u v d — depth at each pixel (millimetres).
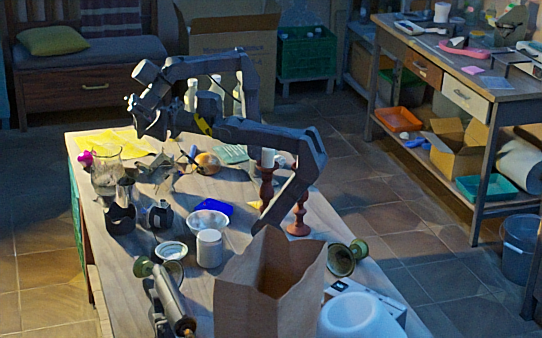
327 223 2554
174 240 2427
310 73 5506
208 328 2059
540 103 3621
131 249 2374
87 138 3038
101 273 2258
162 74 2527
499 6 4405
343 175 4521
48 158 4563
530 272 3321
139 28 5178
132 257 2336
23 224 3917
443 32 4242
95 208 2580
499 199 3896
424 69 4032
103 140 3033
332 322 1548
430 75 4022
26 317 3277
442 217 4143
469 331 3313
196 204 2629
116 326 2052
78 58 4760
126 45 4968
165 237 2440
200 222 2427
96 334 3198
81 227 3357
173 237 2442
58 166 4482
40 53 4637
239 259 1745
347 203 4235
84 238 3220
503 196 3890
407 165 4667
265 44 5041
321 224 2547
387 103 5191
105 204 2600
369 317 1531
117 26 5121
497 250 3881
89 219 2517
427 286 3587
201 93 2168
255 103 2661
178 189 2715
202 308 2133
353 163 4662
